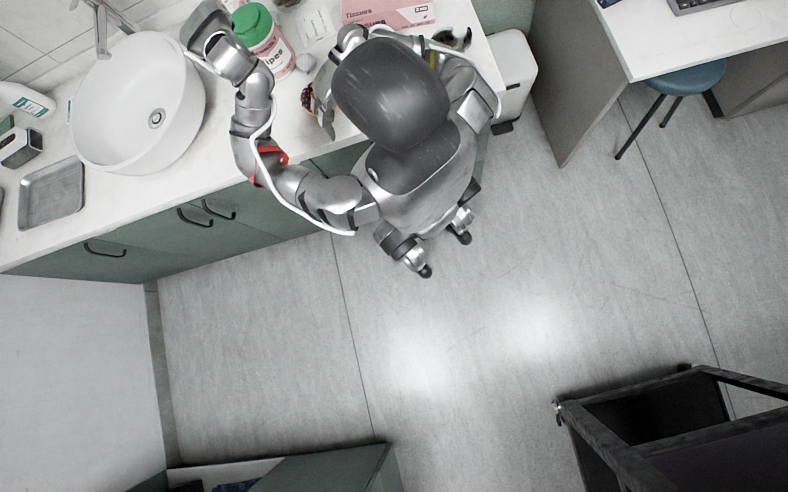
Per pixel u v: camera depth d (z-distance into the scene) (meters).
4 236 1.080
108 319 1.598
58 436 1.237
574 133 1.322
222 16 0.509
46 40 0.972
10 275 1.228
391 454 1.369
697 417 1.148
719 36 0.822
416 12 0.810
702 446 0.762
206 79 0.978
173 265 1.616
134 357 1.681
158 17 1.006
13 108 1.166
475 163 1.246
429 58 0.693
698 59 0.826
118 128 0.989
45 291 1.343
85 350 1.445
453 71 0.609
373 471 1.179
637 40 0.868
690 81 1.045
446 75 0.629
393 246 0.971
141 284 1.850
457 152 0.547
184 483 1.561
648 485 0.657
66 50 1.025
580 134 1.274
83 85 0.907
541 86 1.502
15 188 1.104
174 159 0.900
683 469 0.763
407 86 0.367
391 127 0.383
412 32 0.857
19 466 1.086
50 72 1.074
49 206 1.047
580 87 1.167
